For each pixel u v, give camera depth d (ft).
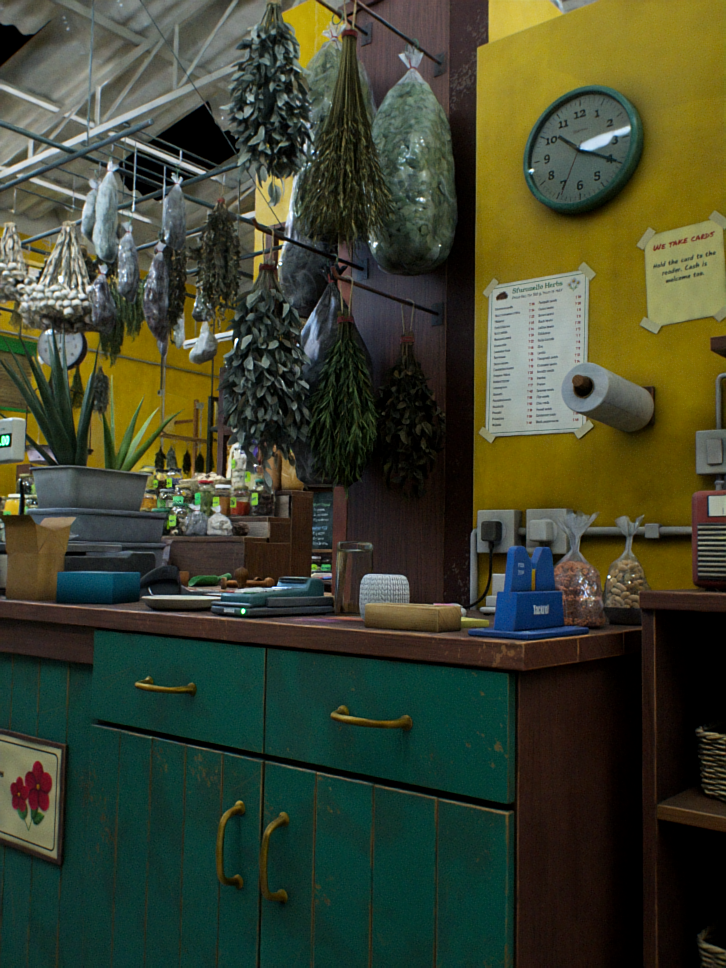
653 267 5.552
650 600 4.252
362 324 7.190
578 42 5.982
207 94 27.133
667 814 4.169
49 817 5.796
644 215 5.617
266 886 4.373
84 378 34.411
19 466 22.597
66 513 8.914
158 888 5.049
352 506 7.128
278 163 6.652
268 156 6.581
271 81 6.399
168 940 4.969
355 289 7.260
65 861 5.706
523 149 6.188
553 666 4.050
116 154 29.675
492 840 3.776
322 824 4.349
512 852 3.761
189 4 23.547
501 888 3.736
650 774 4.224
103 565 7.148
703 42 5.459
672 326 5.460
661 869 4.222
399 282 6.987
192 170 30.489
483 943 3.770
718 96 5.381
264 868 4.368
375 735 4.189
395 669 4.143
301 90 6.577
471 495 6.454
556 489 5.863
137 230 35.179
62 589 6.039
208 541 11.810
